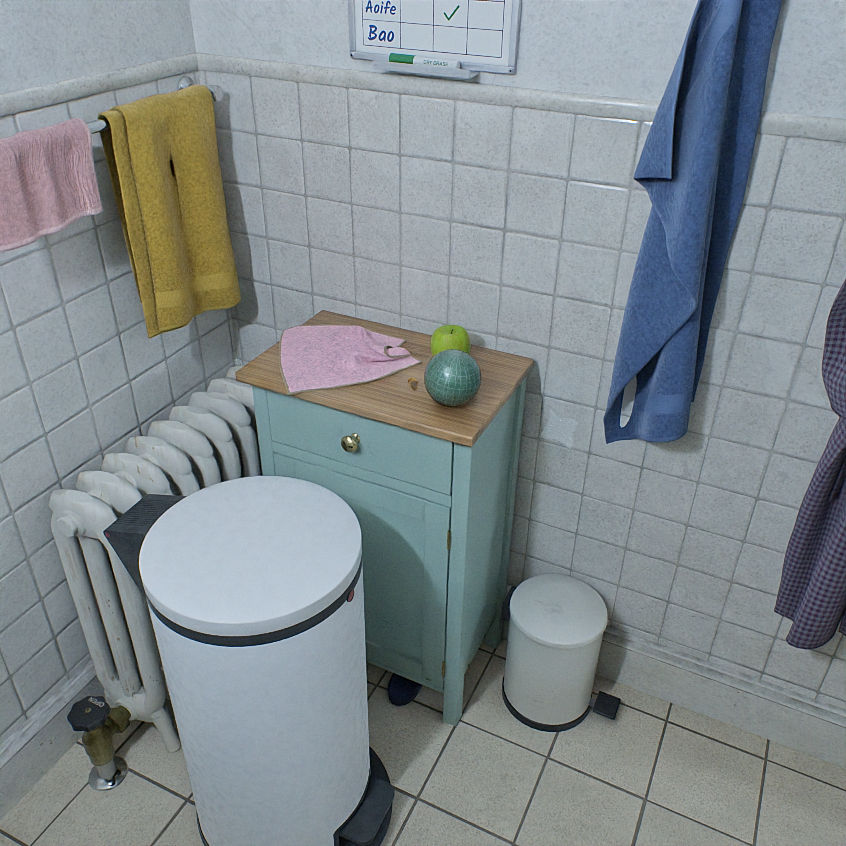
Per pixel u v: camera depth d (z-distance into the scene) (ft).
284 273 5.770
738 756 5.735
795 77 3.818
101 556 4.852
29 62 4.169
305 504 4.403
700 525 5.266
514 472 5.560
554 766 5.645
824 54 3.726
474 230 4.936
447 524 4.899
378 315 5.582
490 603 6.029
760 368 4.574
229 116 5.320
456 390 4.431
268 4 4.810
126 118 4.445
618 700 5.941
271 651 3.874
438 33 4.421
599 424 5.225
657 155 4.020
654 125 4.013
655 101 4.122
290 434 5.125
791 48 3.769
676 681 5.971
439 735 5.839
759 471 4.891
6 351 4.470
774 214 4.146
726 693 5.813
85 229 4.747
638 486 5.329
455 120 4.647
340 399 4.684
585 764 5.663
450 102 4.608
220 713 4.117
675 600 5.664
